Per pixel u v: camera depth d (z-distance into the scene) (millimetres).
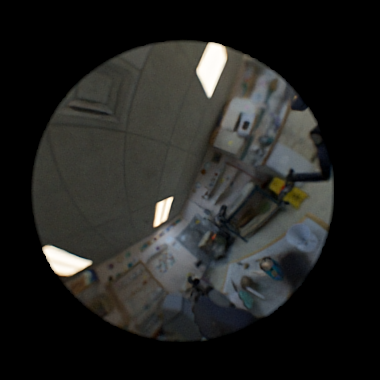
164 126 738
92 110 209
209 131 1510
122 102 308
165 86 401
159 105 523
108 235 873
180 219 3232
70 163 254
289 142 513
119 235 1092
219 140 1466
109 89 189
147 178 1029
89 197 487
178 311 378
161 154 980
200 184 2407
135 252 1546
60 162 188
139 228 1545
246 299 115
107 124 340
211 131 1579
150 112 522
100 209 638
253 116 825
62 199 261
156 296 798
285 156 603
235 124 1136
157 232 2358
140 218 1391
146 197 1225
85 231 523
